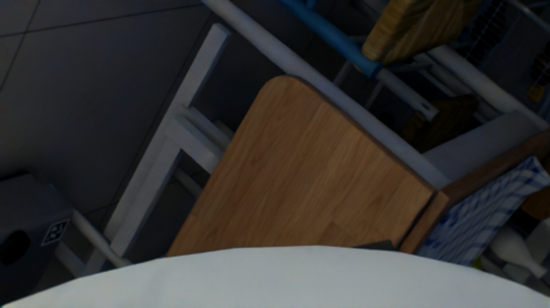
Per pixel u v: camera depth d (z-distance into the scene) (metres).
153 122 2.615
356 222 1.838
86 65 2.201
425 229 1.802
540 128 2.328
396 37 2.016
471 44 4.059
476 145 2.089
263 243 1.944
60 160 2.380
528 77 3.789
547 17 3.896
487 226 2.203
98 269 2.302
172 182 2.947
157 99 2.550
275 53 2.005
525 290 0.080
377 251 0.082
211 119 2.869
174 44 2.434
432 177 1.885
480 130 2.156
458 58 2.405
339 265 0.075
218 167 1.964
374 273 0.074
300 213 1.892
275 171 1.902
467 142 2.079
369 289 0.071
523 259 2.400
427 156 1.946
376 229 1.820
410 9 1.981
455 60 2.403
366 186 1.815
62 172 2.424
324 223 1.871
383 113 4.045
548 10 3.888
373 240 1.827
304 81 1.852
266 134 1.898
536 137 2.166
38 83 2.105
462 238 2.069
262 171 1.916
